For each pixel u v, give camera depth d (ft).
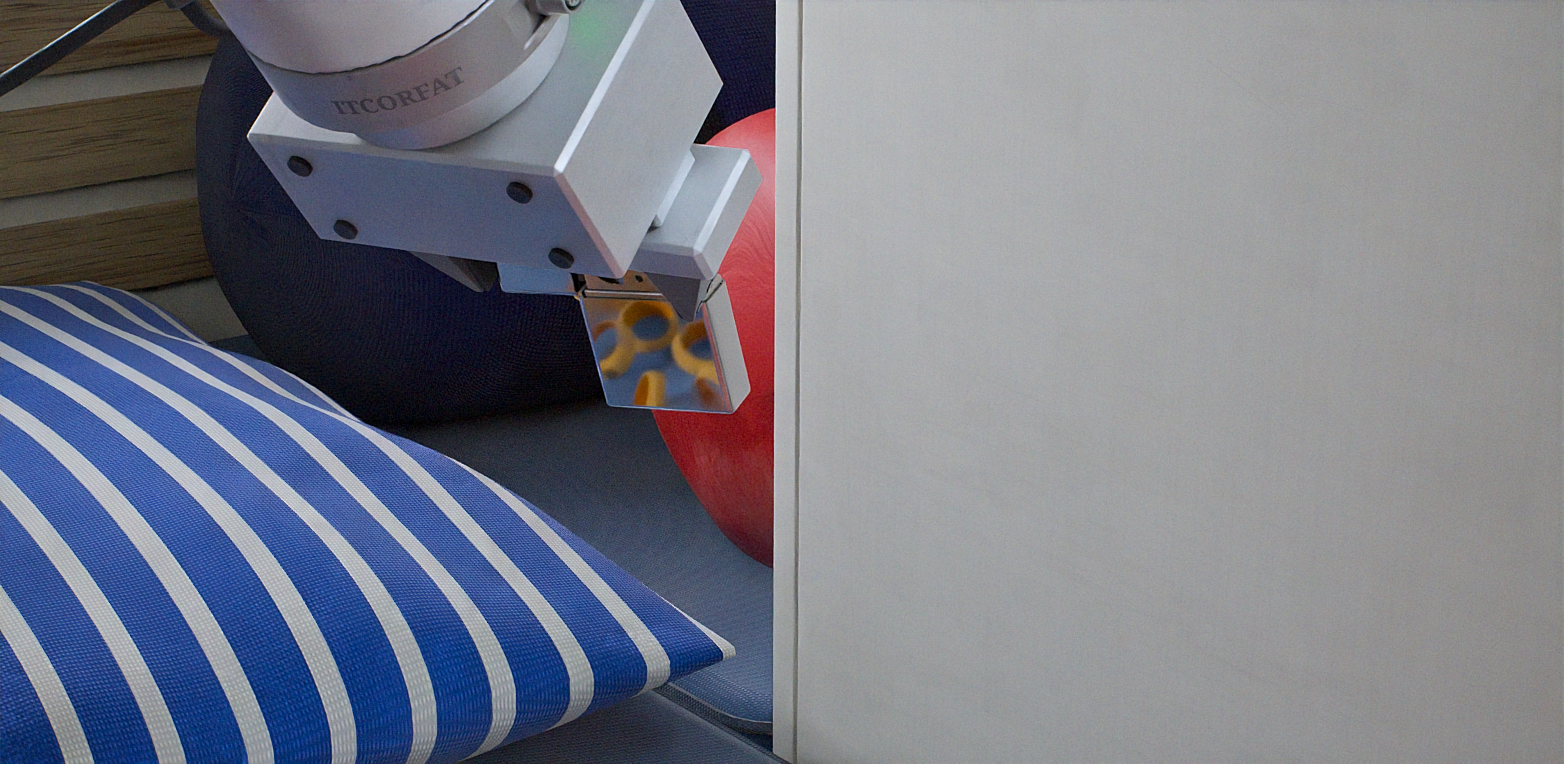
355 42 1.946
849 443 3.259
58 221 4.867
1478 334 2.491
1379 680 2.667
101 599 3.089
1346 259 2.597
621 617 3.316
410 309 4.297
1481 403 2.504
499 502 3.473
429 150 2.078
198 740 3.000
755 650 3.741
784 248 3.287
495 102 2.056
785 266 3.292
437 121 2.053
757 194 3.696
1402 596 2.623
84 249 4.907
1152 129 2.766
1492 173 2.444
